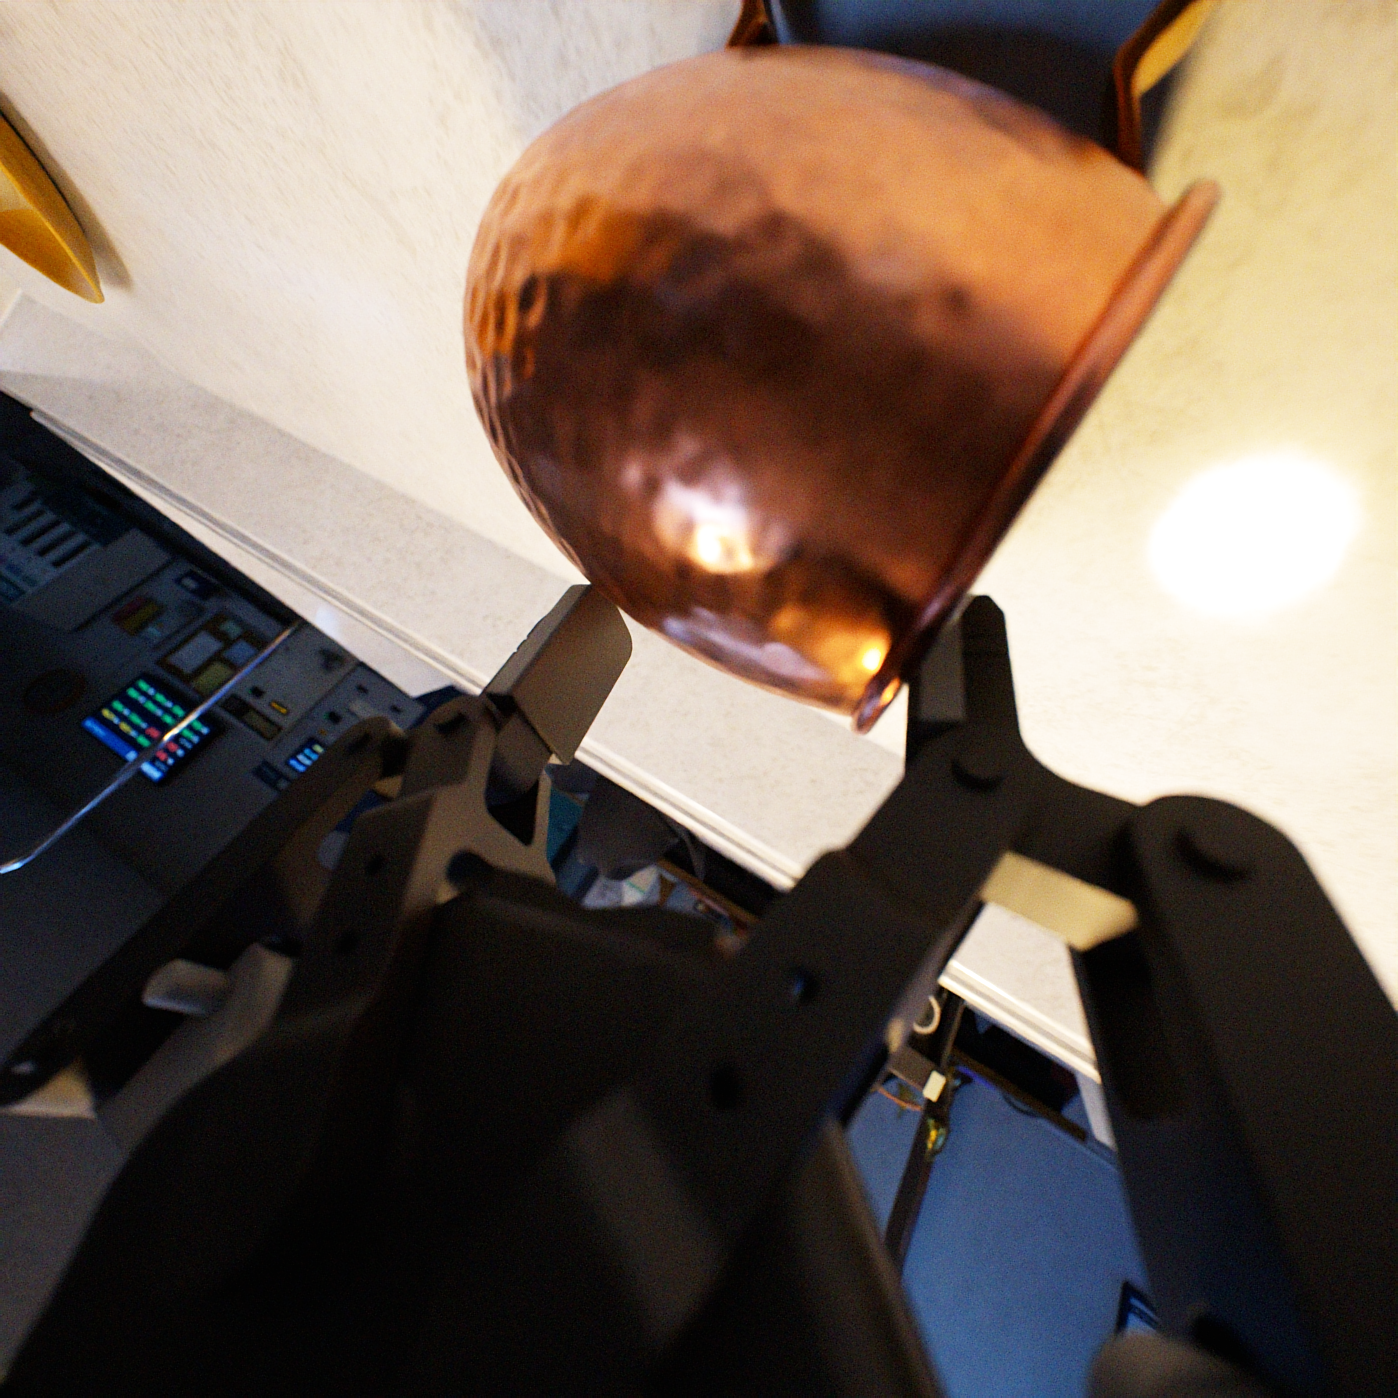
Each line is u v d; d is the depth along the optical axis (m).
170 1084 0.058
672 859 1.906
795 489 0.054
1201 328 0.085
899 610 0.058
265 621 3.342
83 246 0.273
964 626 0.073
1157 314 0.086
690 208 0.051
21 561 3.047
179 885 2.667
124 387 0.413
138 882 2.613
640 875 1.868
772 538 0.058
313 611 0.888
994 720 0.061
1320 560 0.102
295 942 0.077
